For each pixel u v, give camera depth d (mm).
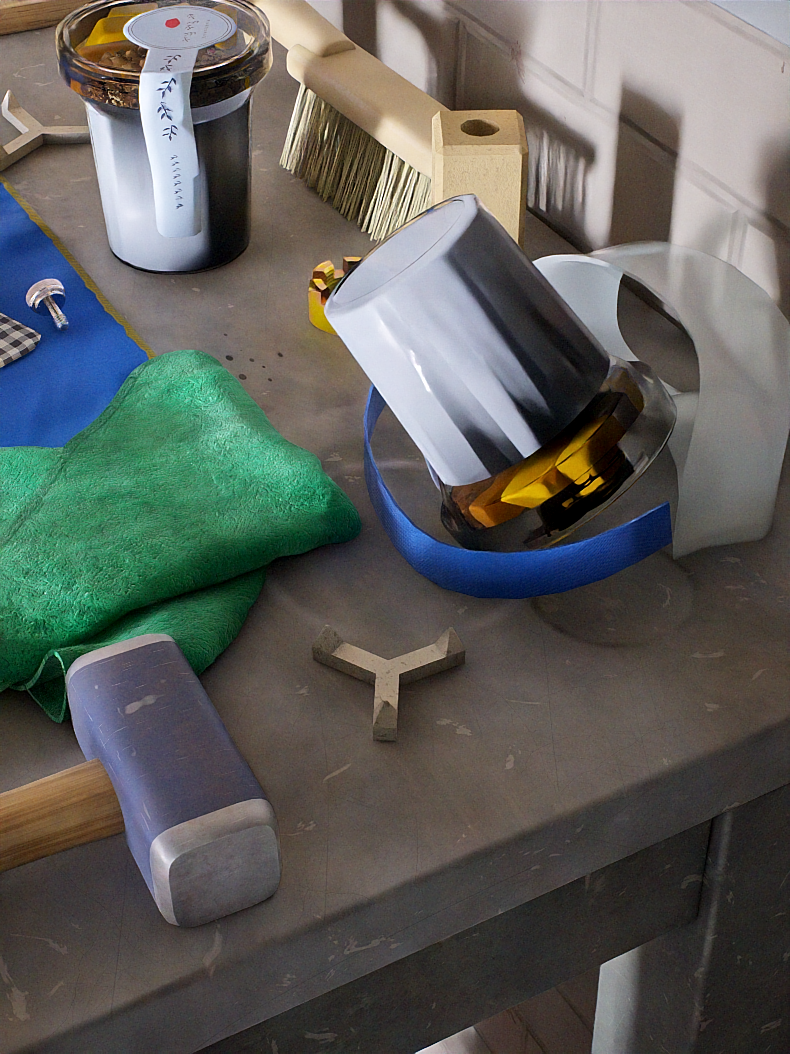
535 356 647
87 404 788
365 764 623
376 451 763
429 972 693
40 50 1072
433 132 777
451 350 641
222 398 775
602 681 655
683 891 753
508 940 708
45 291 831
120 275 873
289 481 712
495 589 674
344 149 918
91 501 712
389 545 715
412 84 897
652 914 751
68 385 799
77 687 599
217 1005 566
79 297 856
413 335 640
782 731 641
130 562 672
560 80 866
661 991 823
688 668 660
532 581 667
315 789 614
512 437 651
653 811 628
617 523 725
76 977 554
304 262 883
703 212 799
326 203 928
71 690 603
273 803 609
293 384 801
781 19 645
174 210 847
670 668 660
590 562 660
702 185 794
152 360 810
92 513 703
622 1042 876
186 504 709
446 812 606
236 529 690
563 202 897
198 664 640
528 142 909
